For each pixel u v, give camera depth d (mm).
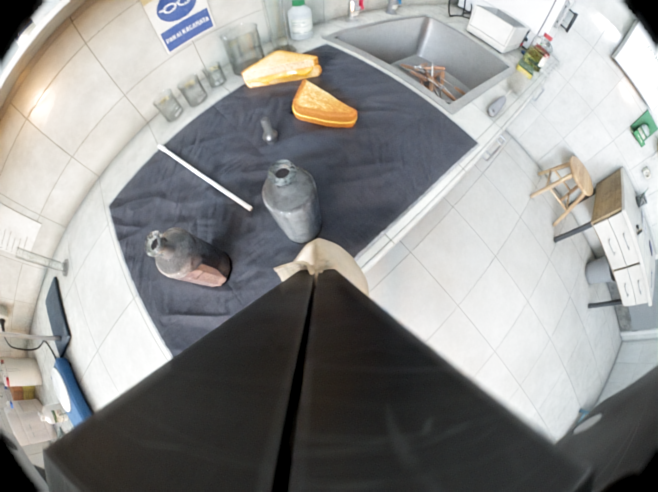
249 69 380
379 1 514
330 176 371
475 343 1122
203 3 252
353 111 365
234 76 444
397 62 738
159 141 404
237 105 415
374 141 387
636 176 498
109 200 375
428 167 376
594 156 824
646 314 597
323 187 366
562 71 648
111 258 344
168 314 322
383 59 685
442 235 1263
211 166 380
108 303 323
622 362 805
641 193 498
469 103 421
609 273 885
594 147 784
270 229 352
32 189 192
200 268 249
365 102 410
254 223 354
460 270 1218
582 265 1205
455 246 1249
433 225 1276
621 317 987
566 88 716
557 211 1308
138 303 325
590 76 465
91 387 272
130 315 320
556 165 1222
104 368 289
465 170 376
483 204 1308
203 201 364
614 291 1057
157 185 375
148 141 407
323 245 107
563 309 1136
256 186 368
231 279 335
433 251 1243
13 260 175
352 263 181
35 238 254
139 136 414
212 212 359
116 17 125
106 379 283
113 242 352
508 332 1127
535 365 1060
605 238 752
